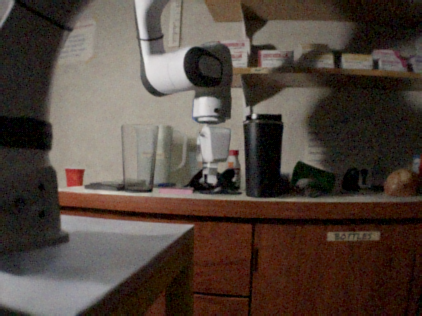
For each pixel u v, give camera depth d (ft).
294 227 2.199
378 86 3.683
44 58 1.234
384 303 2.038
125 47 4.526
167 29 4.414
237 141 4.184
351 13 3.646
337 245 2.138
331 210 2.106
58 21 1.213
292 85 3.958
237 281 2.259
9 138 1.110
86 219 1.815
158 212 2.328
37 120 1.223
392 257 2.046
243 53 3.609
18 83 1.156
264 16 3.990
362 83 3.623
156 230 1.607
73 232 1.428
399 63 3.273
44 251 1.054
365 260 2.085
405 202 2.006
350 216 2.079
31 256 0.972
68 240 1.238
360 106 3.902
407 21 3.585
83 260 1.002
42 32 1.183
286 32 4.105
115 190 2.663
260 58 3.575
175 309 1.688
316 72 3.384
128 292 0.872
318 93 4.009
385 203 2.035
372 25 3.884
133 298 0.923
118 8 4.581
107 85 4.556
